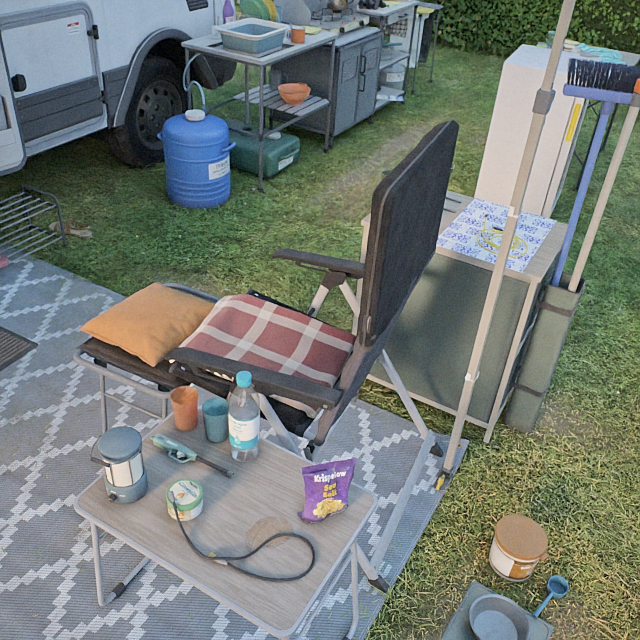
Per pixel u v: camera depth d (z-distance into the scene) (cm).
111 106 362.9
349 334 212.2
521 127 367.4
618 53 450.0
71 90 335.4
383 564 200.2
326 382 194.9
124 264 327.6
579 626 188.4
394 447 239.2
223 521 150.1
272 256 219.9
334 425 193.7
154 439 166.0
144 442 167.8
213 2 376.1
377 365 252.3
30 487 215.3
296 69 449.2
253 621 132.2
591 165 202.4
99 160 426.9
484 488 227.0
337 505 149.5
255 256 342.0
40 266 321.5
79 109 343.4
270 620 131.9
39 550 197.1
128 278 317.0
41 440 231.7
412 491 223.4
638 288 335.9
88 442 232.4
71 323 286.5
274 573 140.3
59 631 177.8
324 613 186.3
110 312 211.0
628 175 459.5
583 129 530.0
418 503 219.5
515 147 374.5
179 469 161.5
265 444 169.7
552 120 358.4
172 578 192.4
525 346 244.0
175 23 386.0
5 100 281.3
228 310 211.4
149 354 198.3
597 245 373.6
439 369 237.5
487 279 209.7
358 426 246.6
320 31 416.7
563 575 201.4
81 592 187.1
